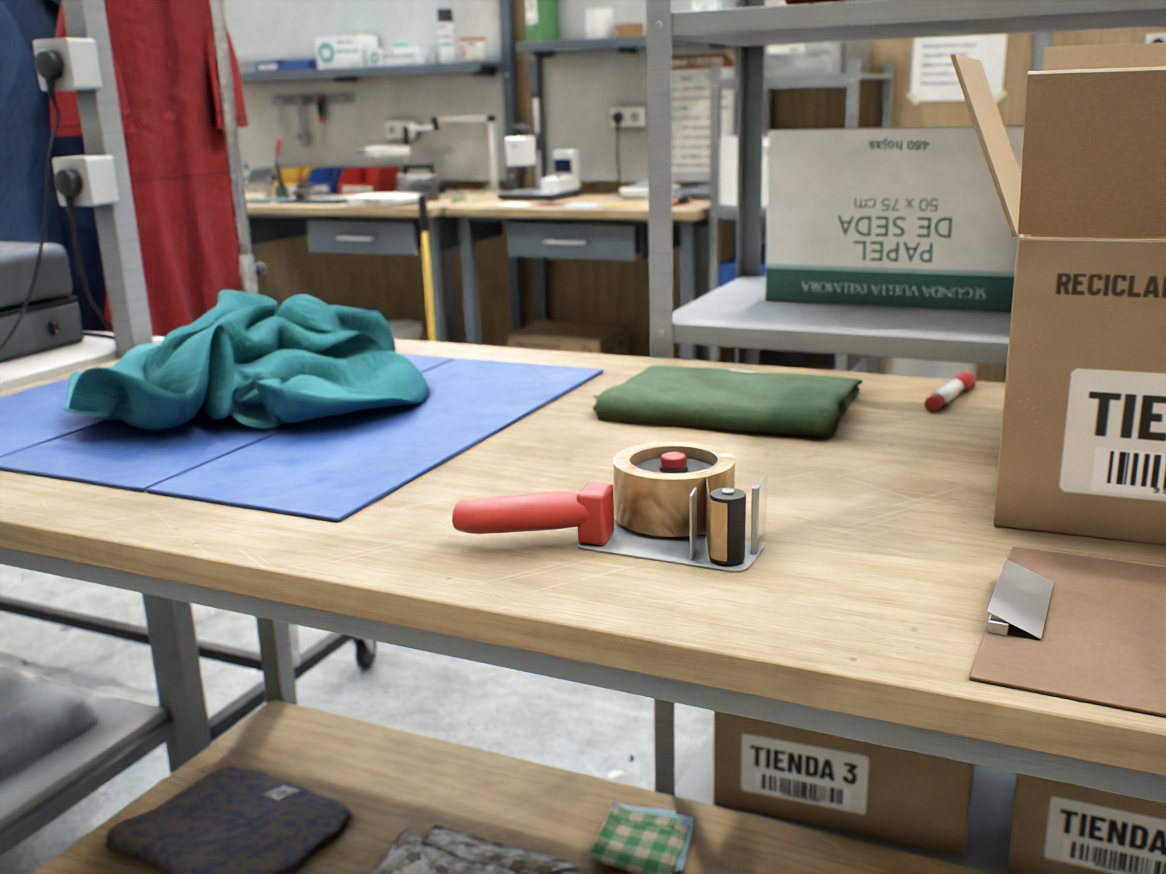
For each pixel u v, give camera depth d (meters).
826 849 1.553
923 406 1.289
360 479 1.082
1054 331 0.869
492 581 0.855
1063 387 0.878
